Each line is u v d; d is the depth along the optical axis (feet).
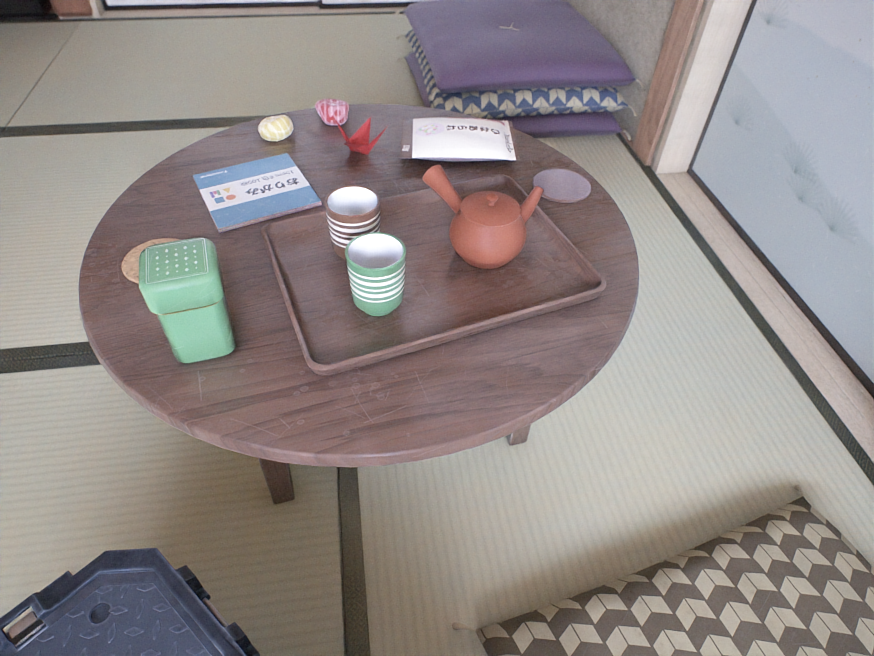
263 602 2.623
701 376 3.602
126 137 5.390
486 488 3.040
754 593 2.490
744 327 3.906
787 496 3.056
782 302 4.083
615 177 5.146
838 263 3.680
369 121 3.209
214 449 3.155
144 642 1.686
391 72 6.520
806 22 3.761
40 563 2.714
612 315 2.377
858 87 3.427
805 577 2.543
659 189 5.032
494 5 5.999
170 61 6.561
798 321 3.956
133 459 3.100
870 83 3.348
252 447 1.915
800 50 3.829
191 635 1.702
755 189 4.367
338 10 7.791
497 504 2.980
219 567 2.724
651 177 5.161
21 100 5.829
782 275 4.169
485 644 2.441
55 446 3.141
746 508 3.002
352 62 6.677
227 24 7.369
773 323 3.925
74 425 3.236
